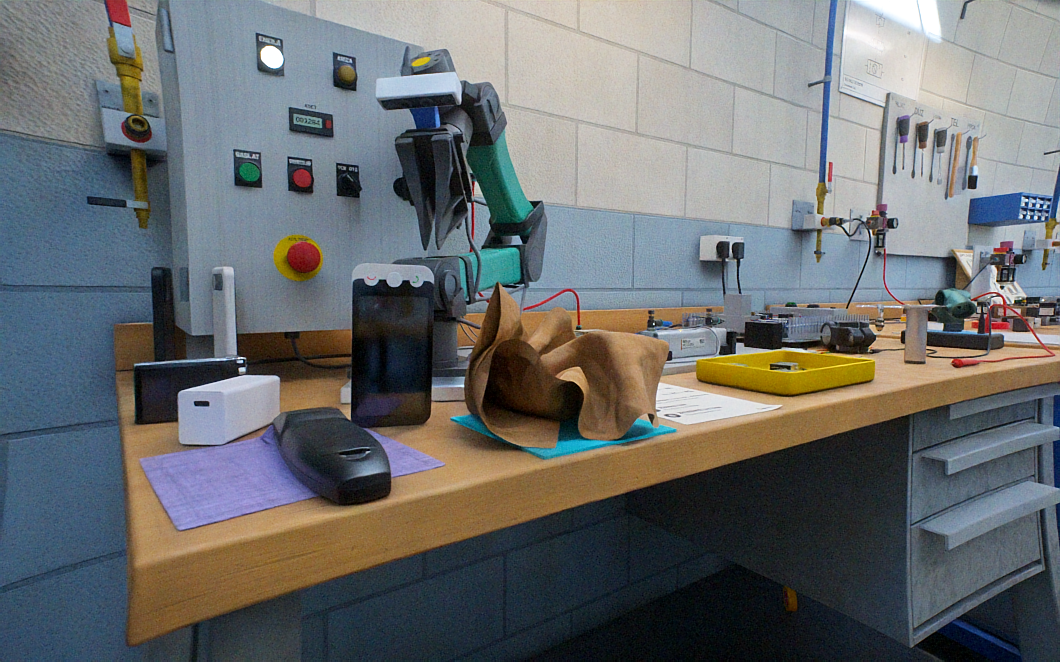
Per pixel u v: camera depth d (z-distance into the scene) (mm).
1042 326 1972
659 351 534
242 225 710
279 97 726
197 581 298
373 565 353
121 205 815
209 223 689
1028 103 2976
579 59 1369
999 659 1511
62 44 846
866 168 2203
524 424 498
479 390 478
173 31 662
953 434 1005
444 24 1163
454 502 382
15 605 862
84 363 867
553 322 607
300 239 748
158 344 823
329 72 759
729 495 1176
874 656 1368
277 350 997
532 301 1331
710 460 541
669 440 506
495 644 1330
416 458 437
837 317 1391
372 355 525
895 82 2269
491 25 1225
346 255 784
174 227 798
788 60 1863
